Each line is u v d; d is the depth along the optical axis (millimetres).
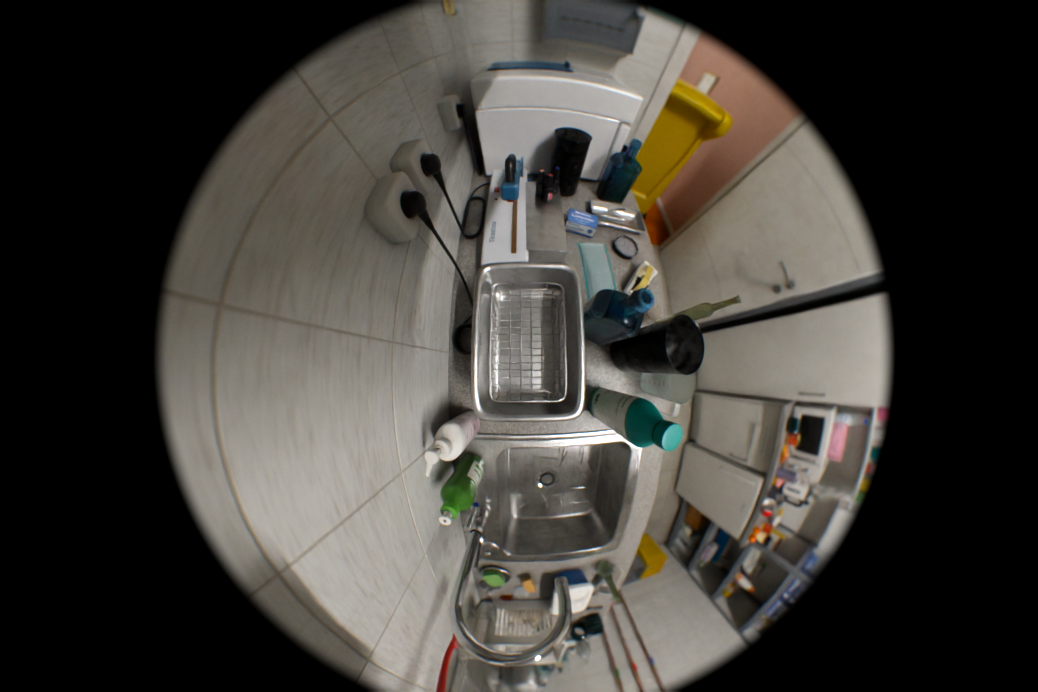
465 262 441
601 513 490
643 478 400
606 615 560
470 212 455
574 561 376
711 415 1027
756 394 670
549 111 231
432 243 307
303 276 81
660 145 580
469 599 280
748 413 689
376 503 142
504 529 439
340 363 131
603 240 449
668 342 316
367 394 168
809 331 301
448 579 229
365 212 129
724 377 972
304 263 79
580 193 463
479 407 255
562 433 410
